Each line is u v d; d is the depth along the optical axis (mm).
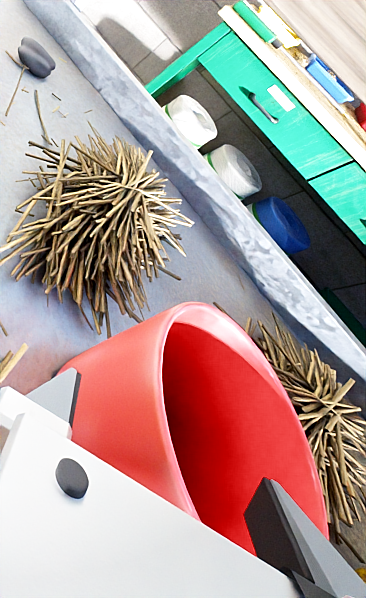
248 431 191
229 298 375
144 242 304
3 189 290
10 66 392
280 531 93
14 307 239
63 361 237
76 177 285
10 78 379
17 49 419
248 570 61
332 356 389
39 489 62
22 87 382
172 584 55
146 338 167
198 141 1562
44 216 298
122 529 60
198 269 374
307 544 86
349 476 271
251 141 1784
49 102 394
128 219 274
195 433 209
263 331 318
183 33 1825
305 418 254
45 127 366
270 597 58
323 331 387
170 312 174
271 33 1127
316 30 363
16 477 63
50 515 58
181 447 211
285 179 1743
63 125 385
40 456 68
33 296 251
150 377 149
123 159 325
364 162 1052
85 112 415
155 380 147
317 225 1719
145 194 293
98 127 421
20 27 451
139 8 1920
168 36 1873
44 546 54
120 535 59
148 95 433
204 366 210
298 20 369
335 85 1282
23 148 330
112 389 166
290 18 373
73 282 251
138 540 59
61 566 52
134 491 67
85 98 442
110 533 59
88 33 449
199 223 425
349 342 374
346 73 359
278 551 91
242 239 410
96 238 260
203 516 178
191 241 395
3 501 58
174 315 172
